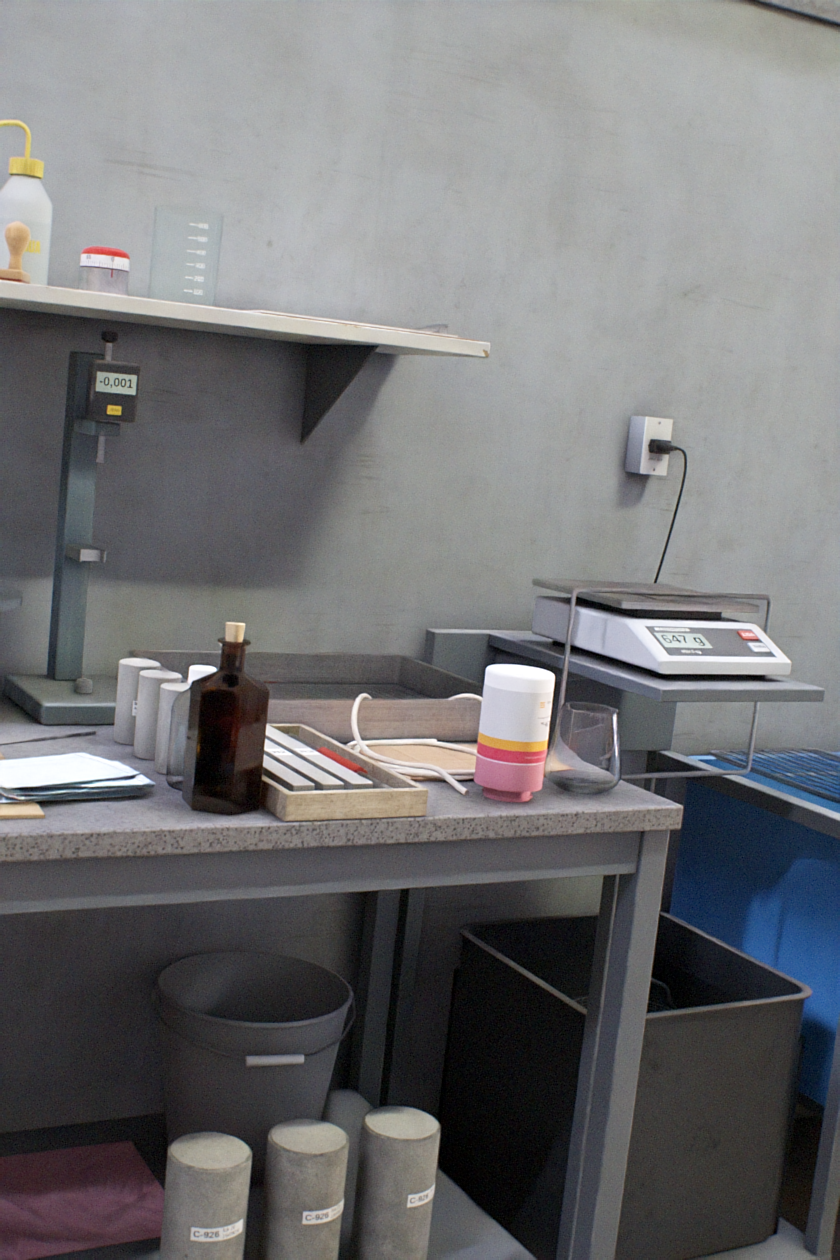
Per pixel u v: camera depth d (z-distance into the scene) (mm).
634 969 1906
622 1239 2215
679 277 2639
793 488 2834
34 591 2198
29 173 1965
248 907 2441
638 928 1898
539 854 1814
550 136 2476
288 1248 1877
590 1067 2063
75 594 2103
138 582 2269
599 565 2656
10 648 2194
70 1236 1988
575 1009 2166
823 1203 2323
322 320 2065
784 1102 2327
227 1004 2365
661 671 2164
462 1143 2436
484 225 2446
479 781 1811
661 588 2466
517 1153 2298
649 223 2593
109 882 1564
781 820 2546
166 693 1760
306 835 1635
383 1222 1939
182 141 2195
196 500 2292
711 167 2634
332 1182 1879
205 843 1581
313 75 2271
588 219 2535
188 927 2396
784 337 2768
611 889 2034
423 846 1736
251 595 2358
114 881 1567
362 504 2422
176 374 2246
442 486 2485
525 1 2417
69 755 1714
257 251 2274
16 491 2163
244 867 1634
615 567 2672
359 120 2317
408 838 1695
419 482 2464
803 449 2831
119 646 2271
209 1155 1833
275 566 2369
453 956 2642
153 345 2223
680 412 2685
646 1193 2222
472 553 2532
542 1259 2234
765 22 2640
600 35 2490
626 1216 2211
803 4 2657
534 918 2549
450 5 2357
